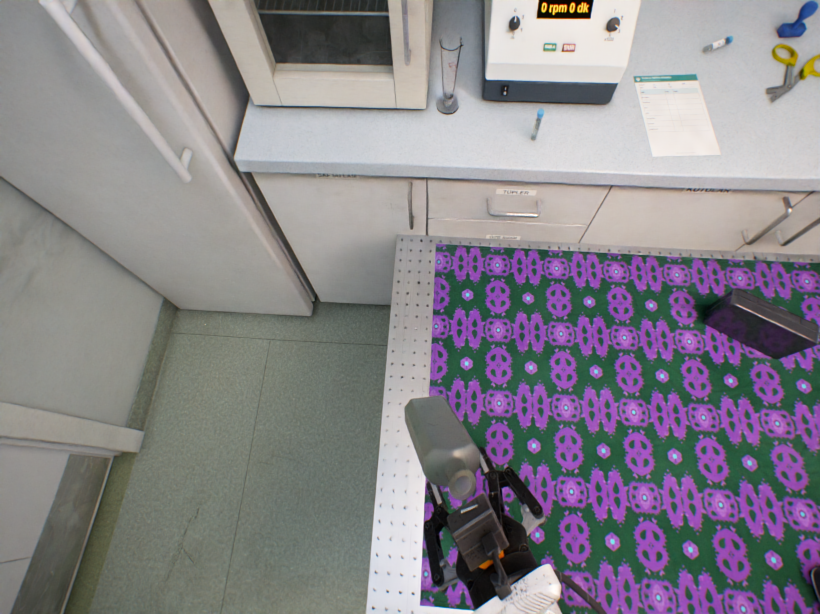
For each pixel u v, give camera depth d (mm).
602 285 968
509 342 926
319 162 909
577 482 820
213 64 899
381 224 1159
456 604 754
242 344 1716
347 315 1748
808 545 775
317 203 1093
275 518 1481
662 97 943
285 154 917
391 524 804
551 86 897
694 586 755
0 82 774
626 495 810
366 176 987
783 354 867
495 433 858
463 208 1071
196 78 839
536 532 791
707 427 850
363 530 1460
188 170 947
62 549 1371
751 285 957
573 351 914
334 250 1301
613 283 969
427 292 975
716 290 955
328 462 1543
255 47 826
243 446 1572
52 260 1207
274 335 1726
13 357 1114
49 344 1209
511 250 1007
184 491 1521
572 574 766
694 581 758
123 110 805
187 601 1400
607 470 827
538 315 946
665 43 1003
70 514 1391
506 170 892
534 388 888
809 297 943
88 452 1436
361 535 1454
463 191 1012
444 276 987
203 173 953
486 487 822
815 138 889
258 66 863
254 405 1625
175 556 1448
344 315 1749
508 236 1167
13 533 1218
